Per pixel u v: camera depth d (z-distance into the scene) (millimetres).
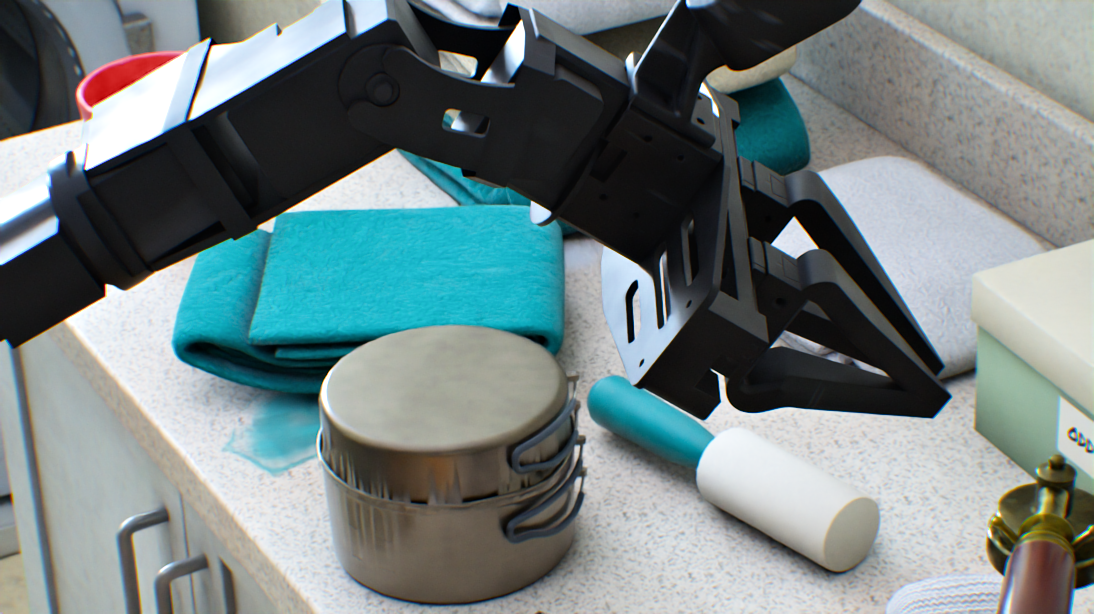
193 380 1855
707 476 1682
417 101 892
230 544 1742
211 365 1809
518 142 899
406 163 2103
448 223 1906
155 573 2019
